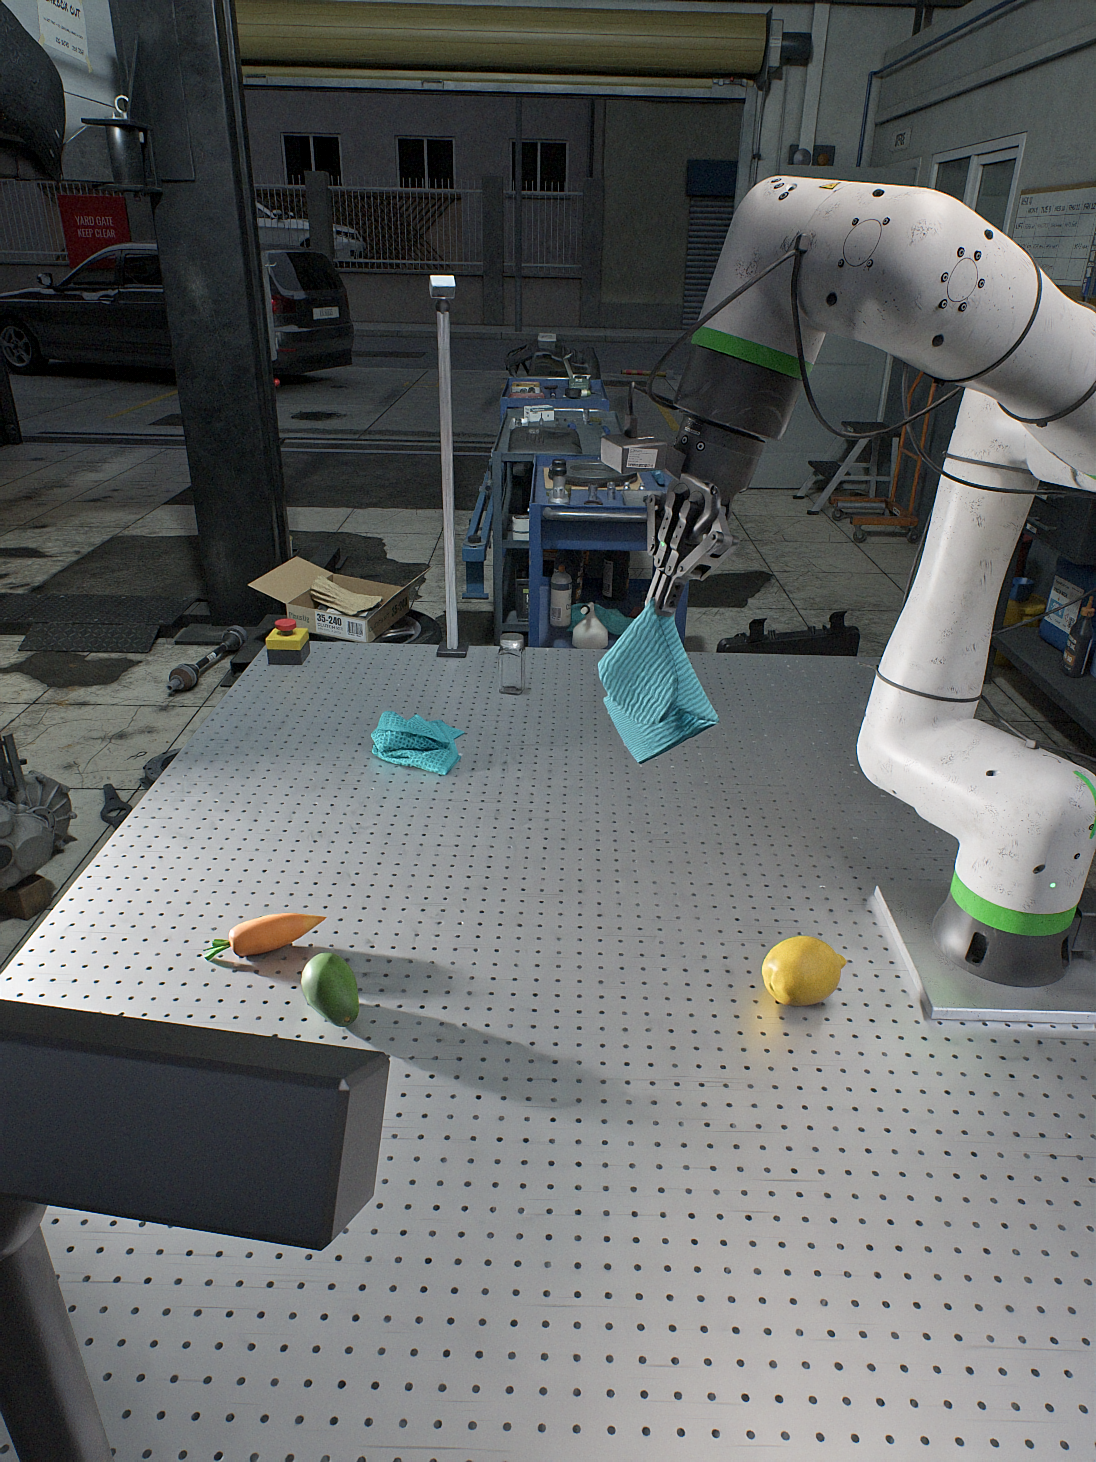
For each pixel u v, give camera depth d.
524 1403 0.723
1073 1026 1.095
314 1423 0.707
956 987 1.121
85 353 11.174
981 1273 0.824
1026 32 4.709
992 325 0.702
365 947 1.186
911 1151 0.934
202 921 1.223
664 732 0.991
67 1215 0.853
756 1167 0.914
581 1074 1.012
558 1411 0.718
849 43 6.723
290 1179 0.165
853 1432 0.710
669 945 1.202
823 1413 0.721
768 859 1.377
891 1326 0.781
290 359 10.588
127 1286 0.796
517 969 1.156
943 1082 1.013
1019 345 0.728
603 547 2.749
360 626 3.523
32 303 11.105
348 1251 0.828
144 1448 0.690
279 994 1.108
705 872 1.345
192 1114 0.168
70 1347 0.225
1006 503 1.086
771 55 6.496
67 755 3.168
